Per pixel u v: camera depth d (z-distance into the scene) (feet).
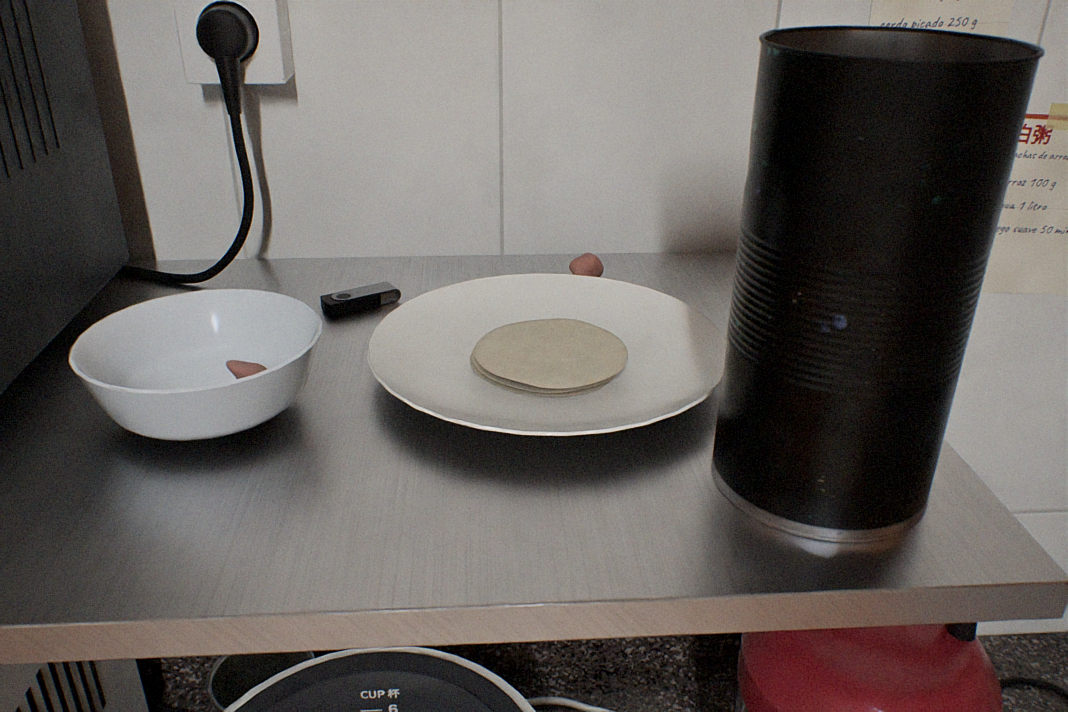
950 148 1.007
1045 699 2.790
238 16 1.850
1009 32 2.143
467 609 1.137
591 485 1.378
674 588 1.170
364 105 2.120
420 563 1.211
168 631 1.120
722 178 2.260
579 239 2.308
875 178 1.030
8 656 1.122
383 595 1.154
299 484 1.374
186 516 1.300
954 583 1.182
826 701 1.734
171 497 1.342
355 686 2.166
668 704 2.761
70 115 1.766
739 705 2.000
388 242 2.278
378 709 2.208
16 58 1.556
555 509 1.322
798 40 1.238
